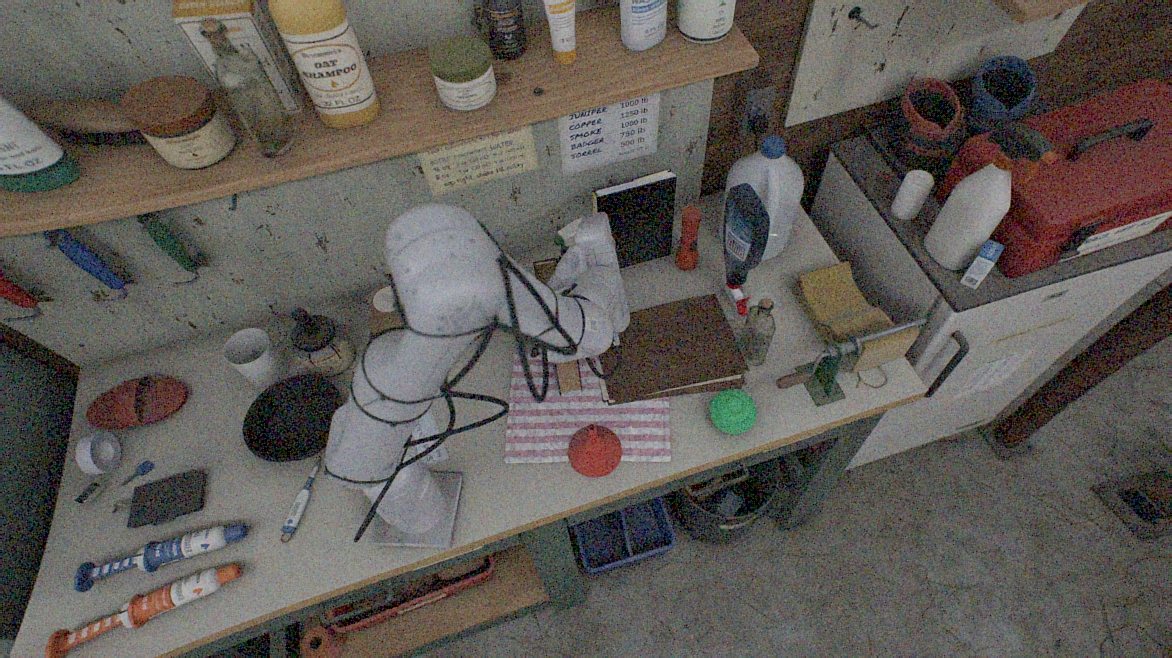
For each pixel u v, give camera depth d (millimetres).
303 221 1257
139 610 1094
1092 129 1275
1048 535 2015
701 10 987
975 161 1271
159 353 1396
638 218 1355
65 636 1094
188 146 887
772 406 1279
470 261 590
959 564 1975
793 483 1958
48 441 1320
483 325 646
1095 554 1988
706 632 1895
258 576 1145
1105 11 1543
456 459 1244
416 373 687
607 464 1202
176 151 889
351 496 1214
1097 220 1179
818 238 1499
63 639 1092
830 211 1595
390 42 1038
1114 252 1314
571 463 1220
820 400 1275
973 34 1426
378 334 754
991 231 1216
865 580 1958
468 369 717
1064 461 2133
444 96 957
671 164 1442
